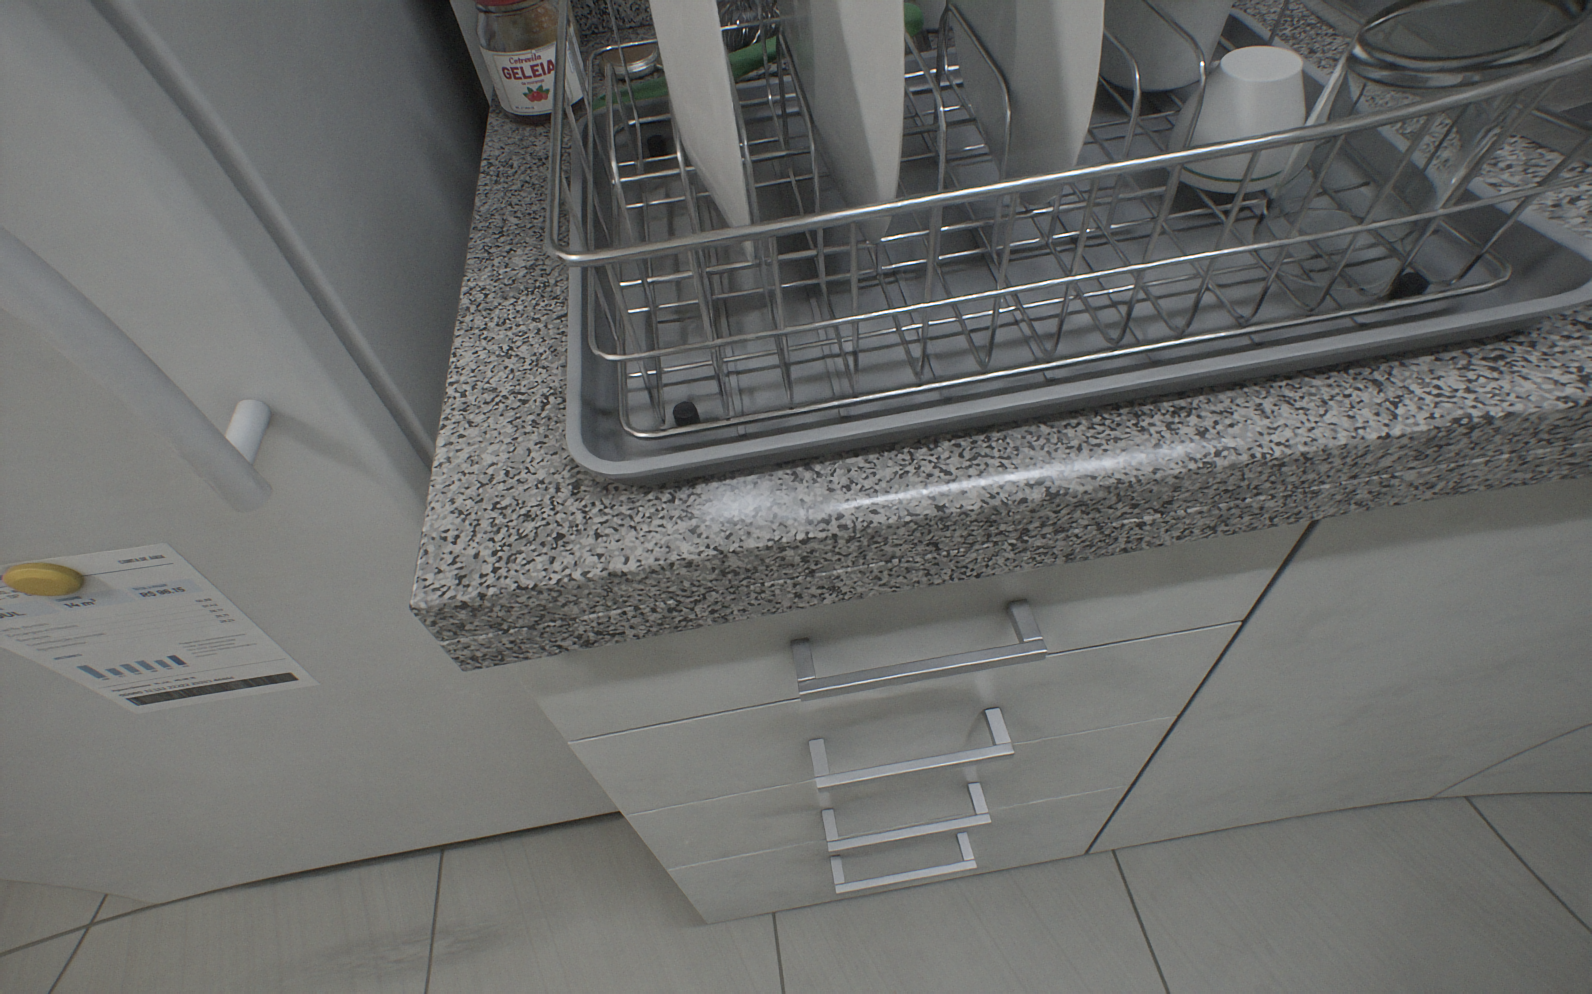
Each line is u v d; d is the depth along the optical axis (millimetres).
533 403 419
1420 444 363
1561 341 378
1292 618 541
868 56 295
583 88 461
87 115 350
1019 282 437
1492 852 1043
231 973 1089
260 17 476
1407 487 388
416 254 641
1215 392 379
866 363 410
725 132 297
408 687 737
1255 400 374
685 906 1080
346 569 596
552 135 347
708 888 835
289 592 607
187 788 822
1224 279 422
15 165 362
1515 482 398
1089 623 504
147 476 500
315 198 495
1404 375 374
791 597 385
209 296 414
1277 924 1006
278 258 443
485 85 733
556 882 1114
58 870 908
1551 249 385
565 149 579
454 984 1049
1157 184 480
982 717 596
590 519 367
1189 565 466
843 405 369
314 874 1153
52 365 434
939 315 427
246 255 414
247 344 439
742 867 797
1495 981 972
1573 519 484
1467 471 385
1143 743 689
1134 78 373
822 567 370
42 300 344
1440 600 551
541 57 568
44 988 1118
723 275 467
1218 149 295
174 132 380
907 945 1027
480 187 557
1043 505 357
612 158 367
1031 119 369
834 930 1045
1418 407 362
